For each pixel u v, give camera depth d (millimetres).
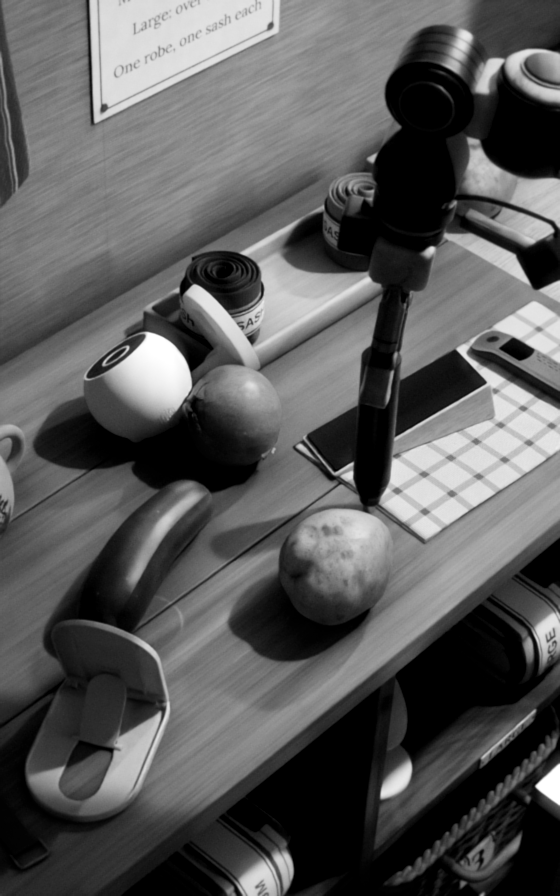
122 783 1106
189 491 1244
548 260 953
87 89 1319
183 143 1438
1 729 1136
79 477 1309
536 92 889
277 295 1459
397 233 981
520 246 964
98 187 1388
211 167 1482
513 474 1320
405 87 906
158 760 1123
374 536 1185
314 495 1301
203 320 1329
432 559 1258
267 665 1183
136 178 1417
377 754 1299
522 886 1403
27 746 1127
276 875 1316
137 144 1396
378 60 1580
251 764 1124
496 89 904
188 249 1518
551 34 1781
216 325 1301
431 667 1545
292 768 1390
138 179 1419
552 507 1300
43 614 1209
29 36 1245
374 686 1195
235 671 1179
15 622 1203
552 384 1374
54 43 1268
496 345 1404
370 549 1177
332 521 1184
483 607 1492
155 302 1419
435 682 1532
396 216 968
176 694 1163
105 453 1326
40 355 1404
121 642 1086
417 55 903
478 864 1645
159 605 1219
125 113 1366
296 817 1426
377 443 1228
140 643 1077
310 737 1161
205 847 1312
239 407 1270
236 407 1270
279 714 1154
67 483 1302
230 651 1191
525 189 1678
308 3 1463
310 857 1398
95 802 1095
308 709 1158
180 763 1122
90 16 1279
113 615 1165
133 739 1132
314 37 1493
